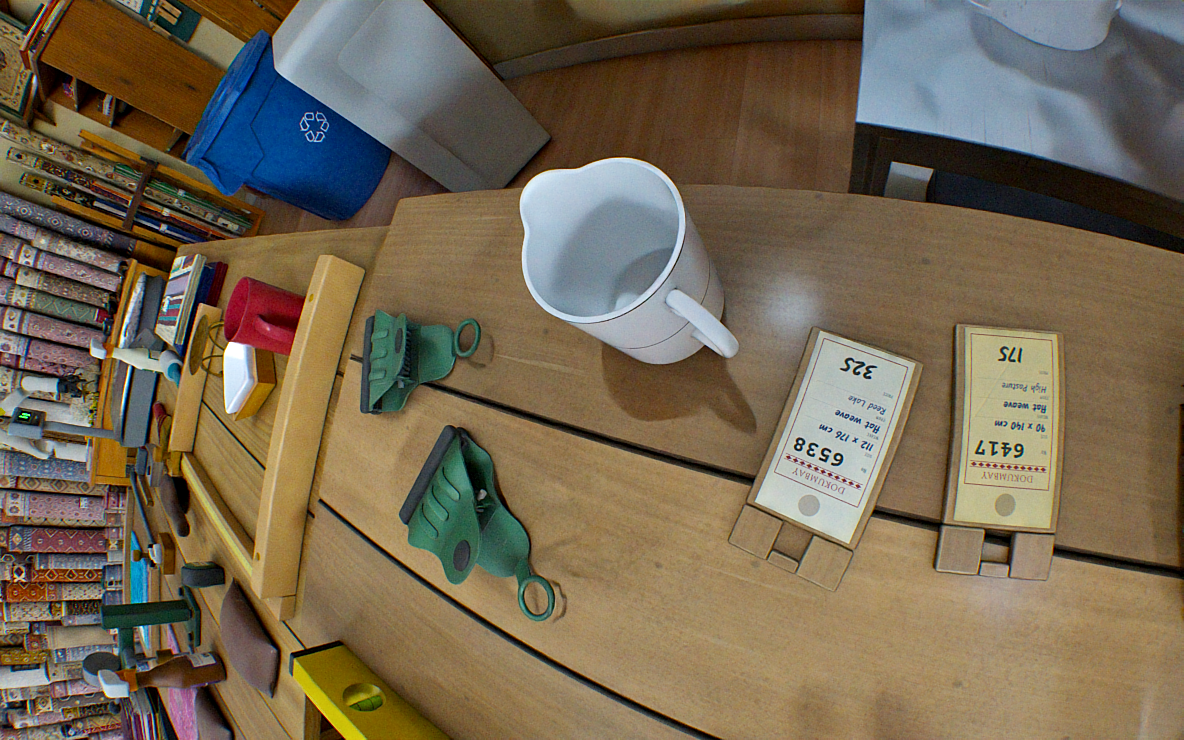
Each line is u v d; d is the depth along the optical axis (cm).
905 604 15.6
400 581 29.7
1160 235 42.4
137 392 89.9
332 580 33.7
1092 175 21.2
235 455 56.7
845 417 18.3
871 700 15.1
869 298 19.2
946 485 15.7
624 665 21.0
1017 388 14.6
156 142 195.6
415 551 29.5
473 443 27.7
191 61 158.8
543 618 21.8
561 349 27.0
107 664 47.4
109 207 192.1
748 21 111.7
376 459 33.3
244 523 52.0
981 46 26.4
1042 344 14.2
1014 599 13.1
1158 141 17.4
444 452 27.2
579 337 26.6
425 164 125.9
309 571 35.7
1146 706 7.9
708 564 20.4
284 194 176.0
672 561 21.2
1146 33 17.2
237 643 42.1
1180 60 15.4
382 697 27.4
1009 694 11.9
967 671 13.3
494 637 25.0
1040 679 11.4
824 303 20.3
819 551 17.6
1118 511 11.3
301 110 153.8
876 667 15.4
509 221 31.4
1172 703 7.1
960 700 13.0
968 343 16.0
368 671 29.2
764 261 22.2
